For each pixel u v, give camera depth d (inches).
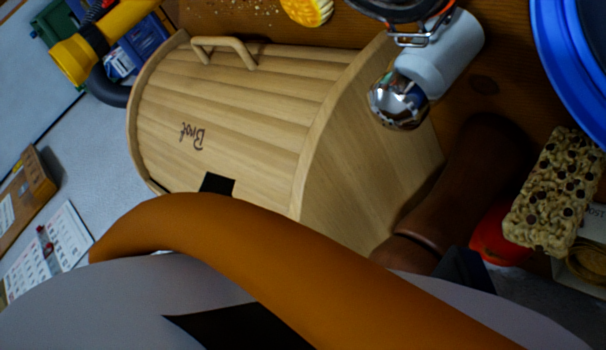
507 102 11.01
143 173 22.26
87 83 26.12
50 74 63.63
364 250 13.38
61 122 65.20
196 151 16.22
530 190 9.38
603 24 7.11
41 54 61.63
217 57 17.60
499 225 12.52
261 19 16.17
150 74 21.15
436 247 10.21
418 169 14.18
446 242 10.27
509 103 10.98
